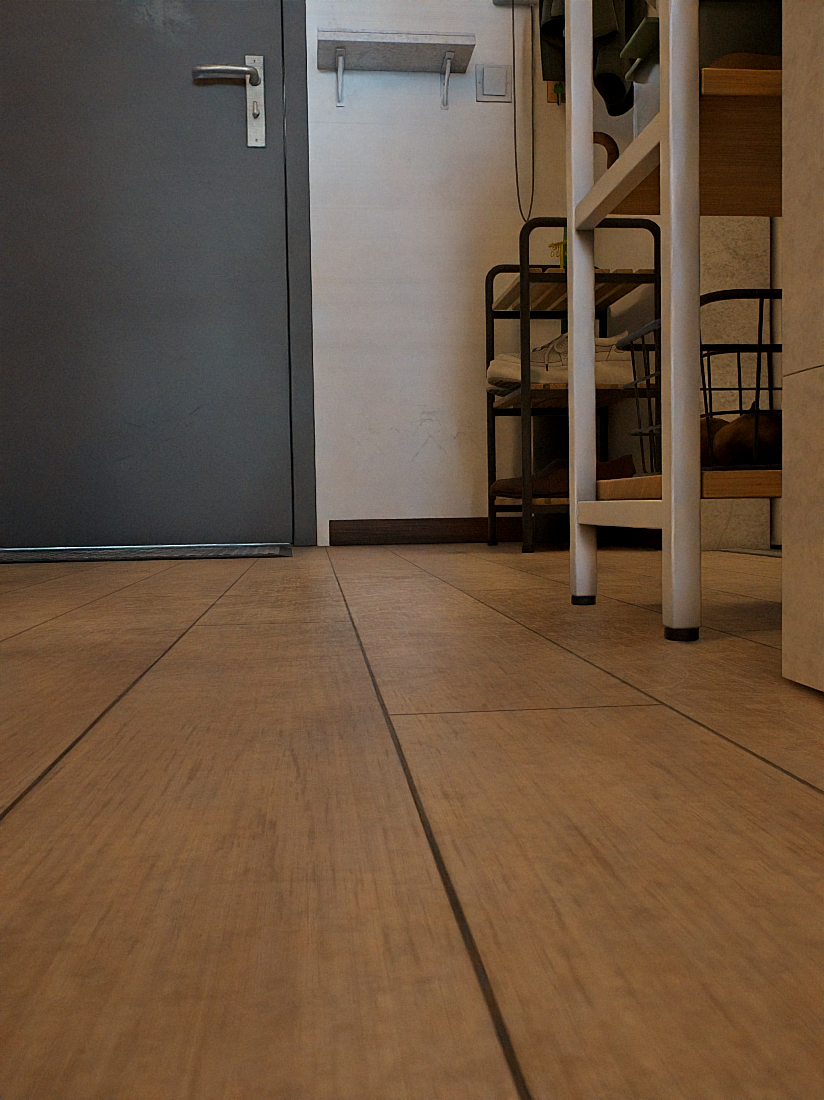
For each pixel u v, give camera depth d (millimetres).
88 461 2227
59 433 2218
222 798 311
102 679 533
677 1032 170
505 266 2136
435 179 2284
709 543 1766
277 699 470
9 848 268
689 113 626
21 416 2208
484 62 2284
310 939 209
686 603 640
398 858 256
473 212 2296
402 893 233
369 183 2269
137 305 2223
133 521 2243
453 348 2305
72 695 489
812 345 447
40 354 2206
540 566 1421
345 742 382
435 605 896
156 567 1553
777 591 976
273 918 220
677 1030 170
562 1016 176
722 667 539
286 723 417
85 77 2191
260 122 2227
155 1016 178
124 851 264
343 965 197
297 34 2228
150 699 475
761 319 656
